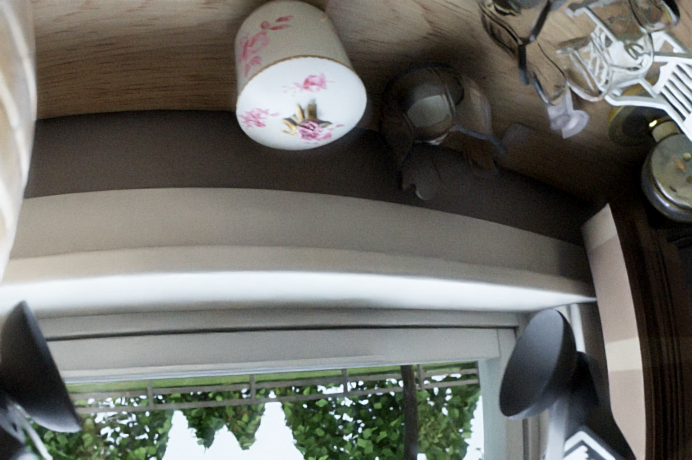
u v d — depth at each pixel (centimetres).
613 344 21.2
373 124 23.9
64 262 18.3
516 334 34.0
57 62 16.0
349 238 23.1
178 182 23.0
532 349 10.0
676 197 12.7
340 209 23.3
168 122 23.4
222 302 26.0
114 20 13.9
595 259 22.1
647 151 17.8
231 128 24.1
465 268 22.2
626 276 18.2
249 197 22.4
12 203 7.7
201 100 21.5
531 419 32.4
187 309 27.3
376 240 23.5
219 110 22.8
